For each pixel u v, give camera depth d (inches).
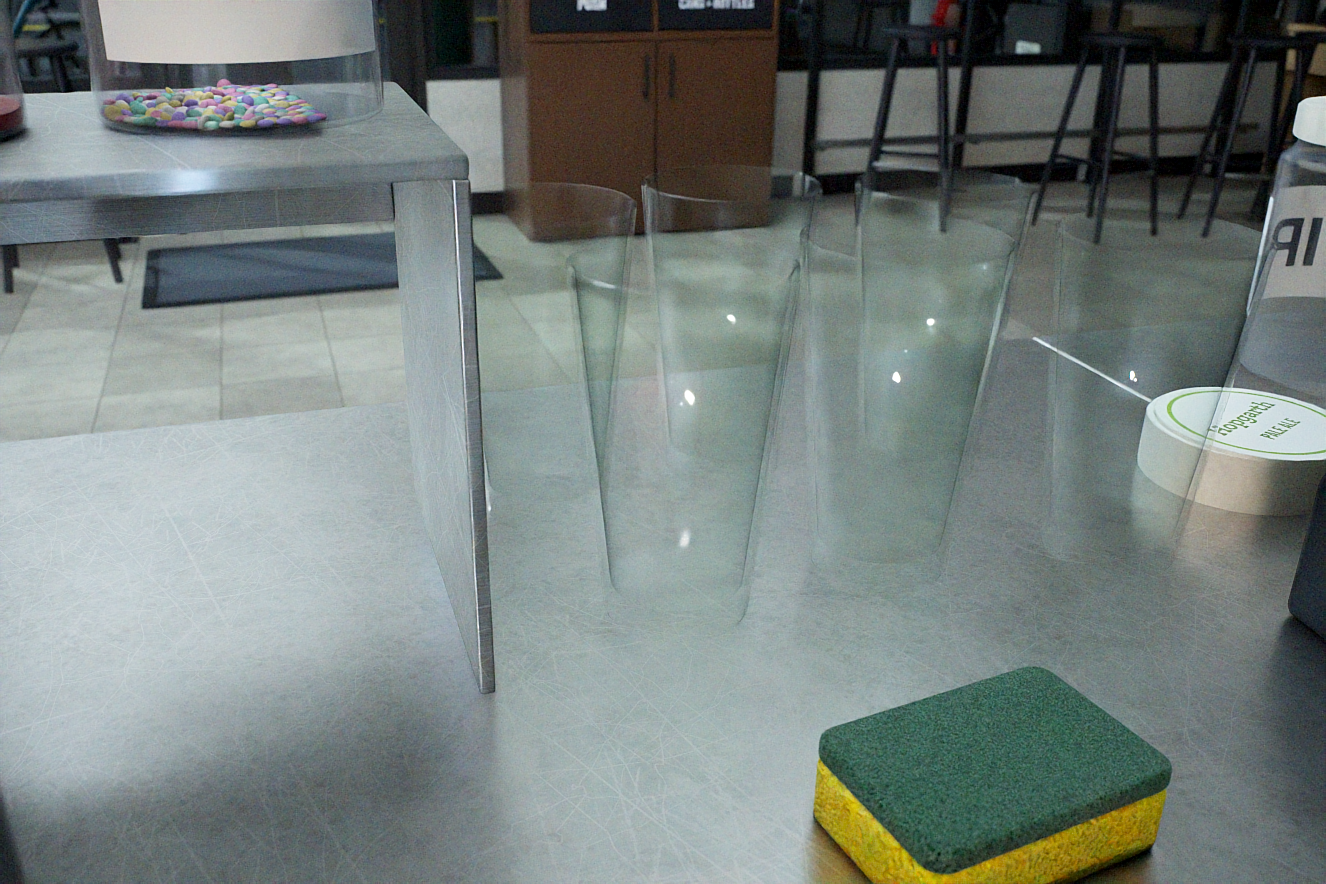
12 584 20.57
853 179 220.36
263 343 141.67
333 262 173.20
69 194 13.50
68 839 14.96
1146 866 14.80
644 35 178.73
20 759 16.35
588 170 183.29
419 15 186.54
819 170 217.84
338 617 19.78
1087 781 14.33
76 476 24.50
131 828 15.17
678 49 180.26
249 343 141.61
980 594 20.73
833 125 215.24
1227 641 19.46
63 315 150.46
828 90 212.33
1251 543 22.54
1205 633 19.67
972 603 20.45
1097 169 201.82
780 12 206.54
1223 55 237.68
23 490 23.88
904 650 19.12
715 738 17.03
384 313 152.66
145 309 152.93
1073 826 14.01
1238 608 20.40
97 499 23.56
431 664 18.59
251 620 19.66
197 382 129.85
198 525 22.64
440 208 15.96
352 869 14.59
